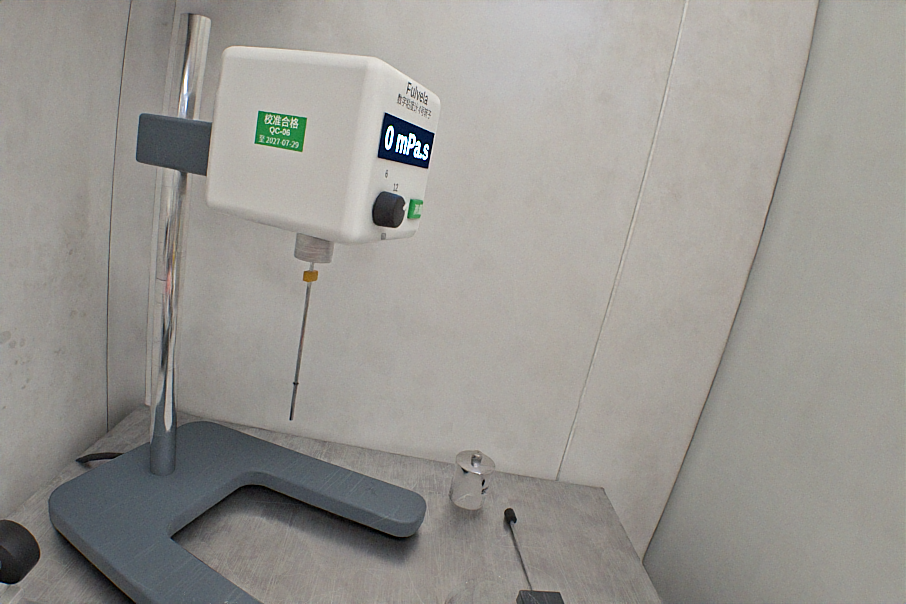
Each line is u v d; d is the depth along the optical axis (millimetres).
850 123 439
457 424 630
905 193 366
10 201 385
